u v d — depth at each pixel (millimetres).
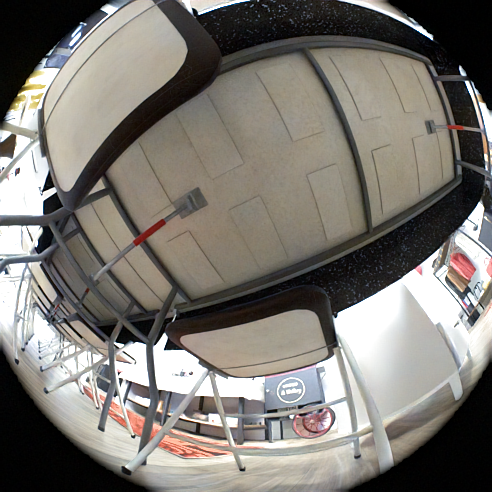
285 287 583
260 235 513
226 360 384
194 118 361
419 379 163
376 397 263
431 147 327
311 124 365
